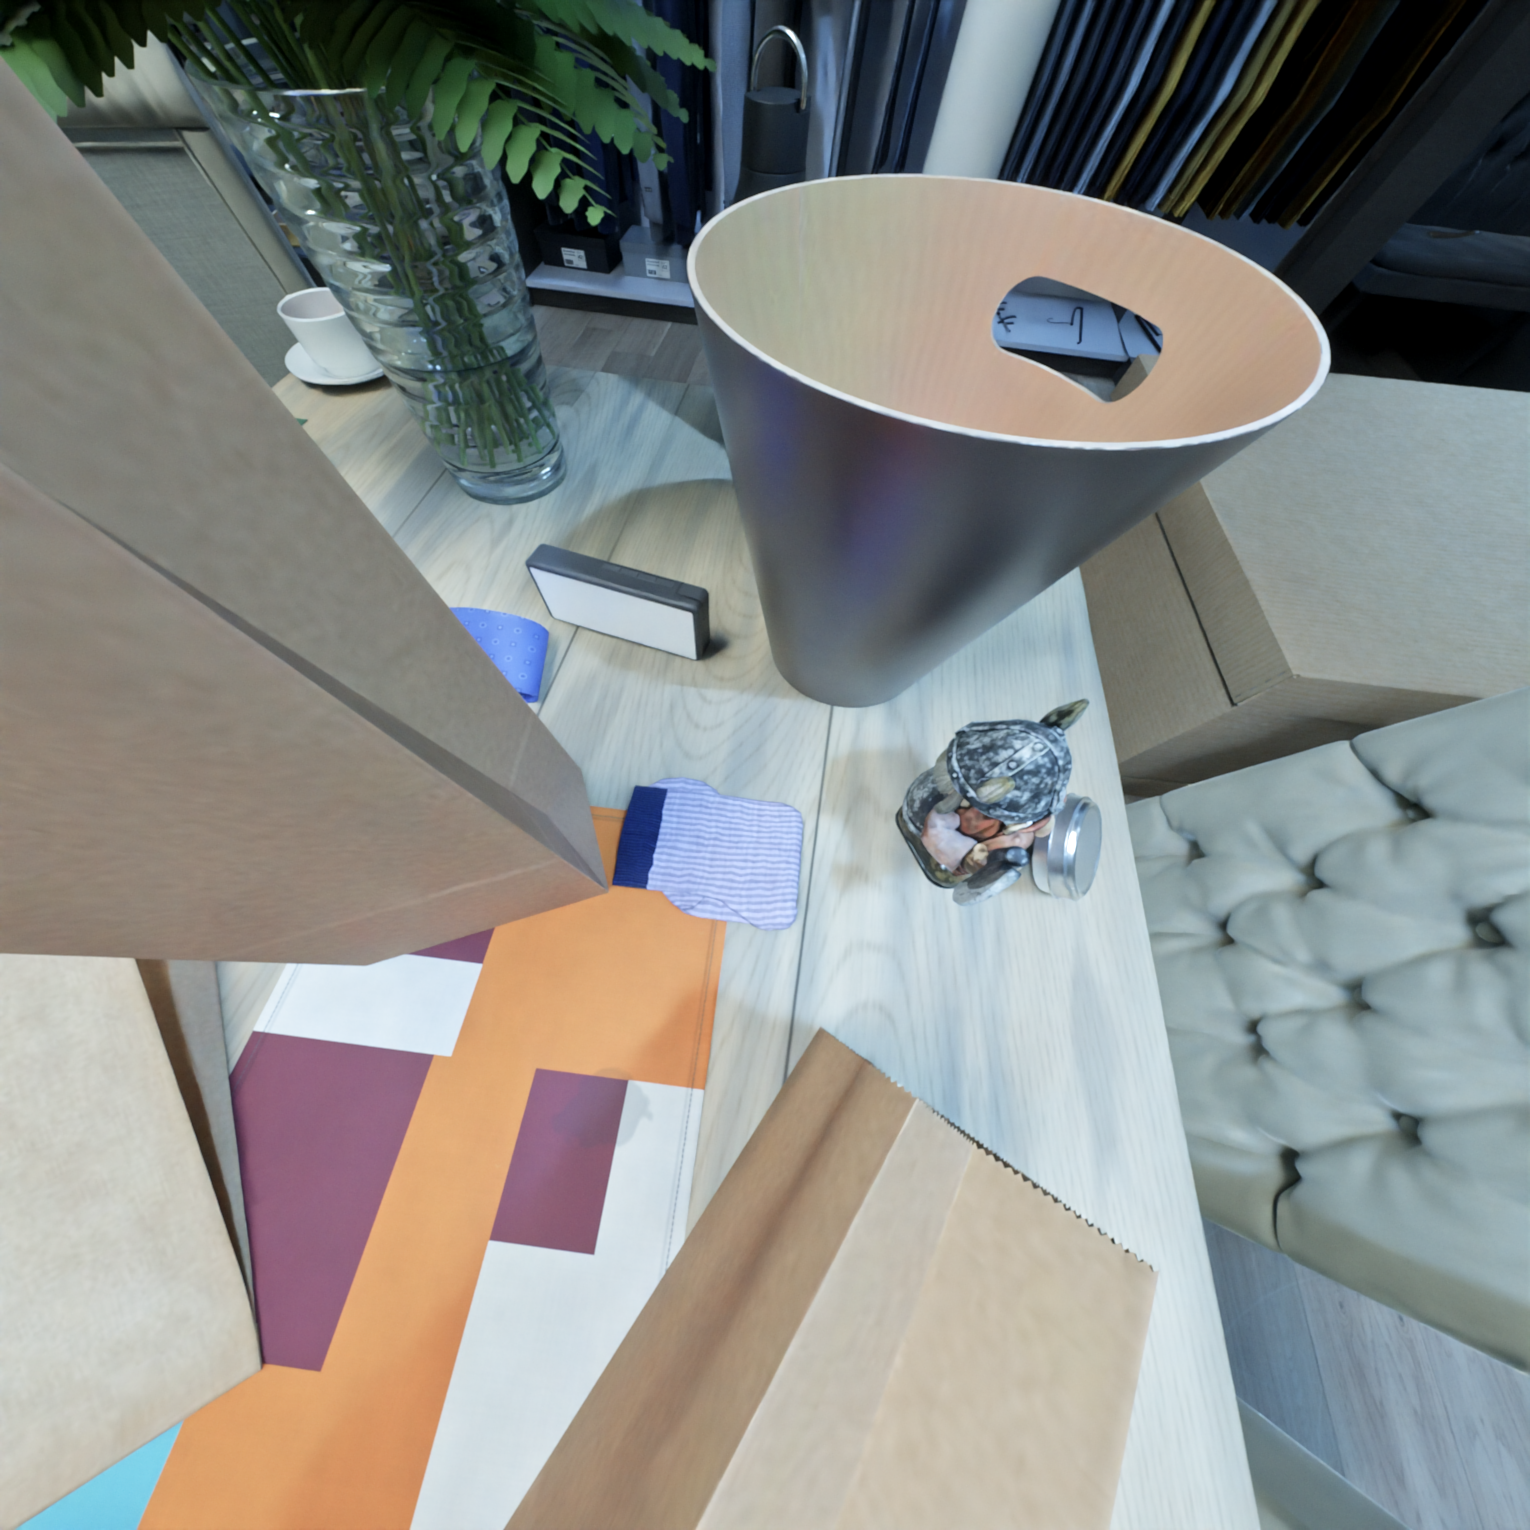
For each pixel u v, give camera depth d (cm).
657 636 41.2
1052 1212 15.8
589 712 40.2
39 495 5.9
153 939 18.0
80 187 8.2
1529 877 36.1
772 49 153.4
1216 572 90.5
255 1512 21.0
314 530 13.4
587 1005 30.3
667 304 221.2
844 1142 16.5
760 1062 29.4
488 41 23.3
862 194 25.4
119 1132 24.5
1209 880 56.2
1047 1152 27.8
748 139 35.9
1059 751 23.4
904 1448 13.9
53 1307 22.6
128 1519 20.8
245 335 82.6
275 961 24.4
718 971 31.5
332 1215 25.4
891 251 27.5
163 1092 25.3
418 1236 25.2
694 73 173.0
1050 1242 15.4
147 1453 21.6
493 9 24.2
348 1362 23.1
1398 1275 37.1
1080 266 26.1
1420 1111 38.9
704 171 209.6
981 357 30.6
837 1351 13.8
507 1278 24.6
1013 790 24.8
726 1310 17.1
